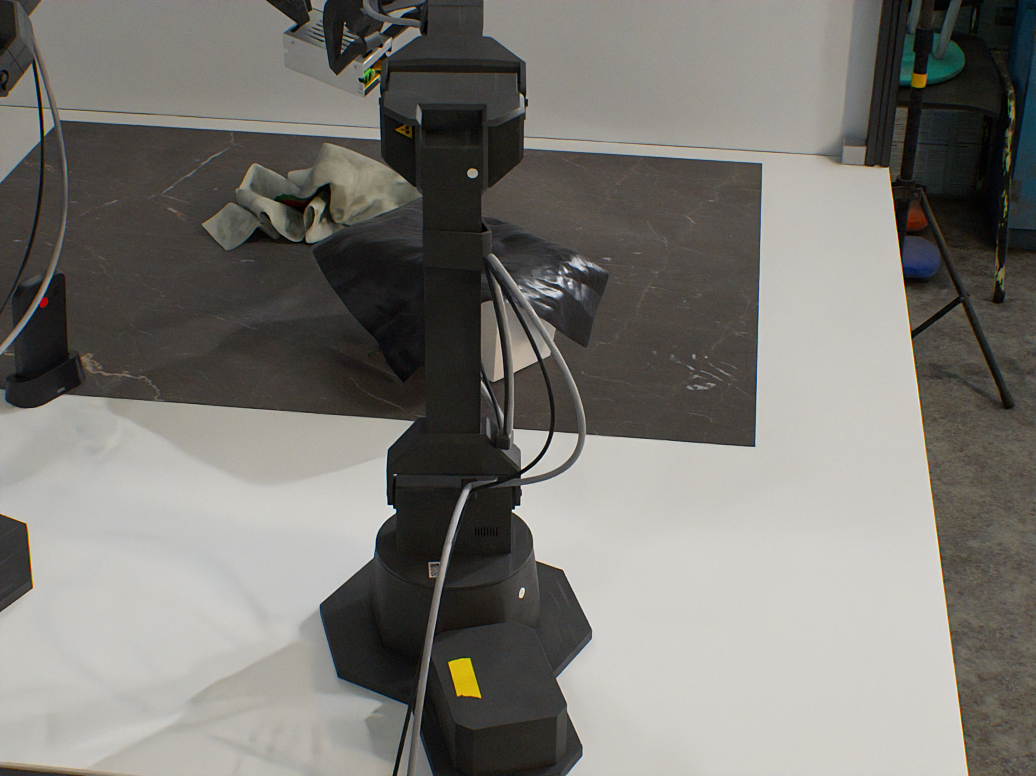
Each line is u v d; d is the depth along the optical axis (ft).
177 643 4.700
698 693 4.561
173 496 5.301
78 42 7.815
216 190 7.225
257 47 7.729
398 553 4.597
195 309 6.327
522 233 5.978
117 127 7.792
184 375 5.920
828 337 6.235
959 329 12.322
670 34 7.485
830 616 4.850
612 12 7.468
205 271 6.589
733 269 6.679
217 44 7.744
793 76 7.511
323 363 6.006
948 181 14.178
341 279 5.884
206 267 6.618
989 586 9.736
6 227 6.890
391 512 5.248
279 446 5.553
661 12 7.444
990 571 9.857
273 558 5.038
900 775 4.308
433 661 4.368
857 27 7.377
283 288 6.480
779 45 7.453
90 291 6.434
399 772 4.288
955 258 13.298
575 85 7.644
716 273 6.647
